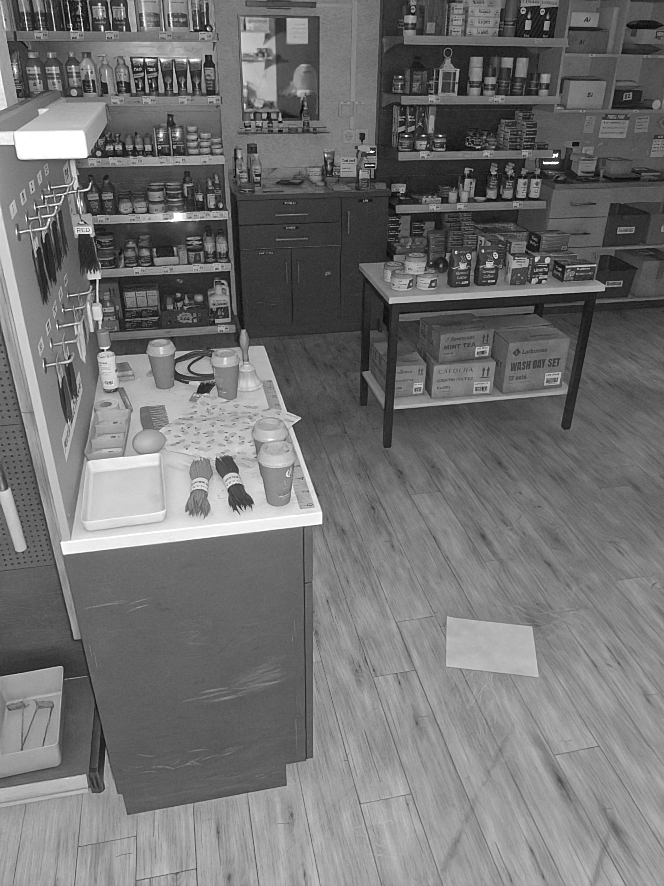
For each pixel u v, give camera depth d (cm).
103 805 176.0
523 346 329.3
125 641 146.3
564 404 375.0
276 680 161.4
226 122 430.1
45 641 185.3
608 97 442.5
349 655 220.4
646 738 194.9
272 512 140.7
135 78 369.8
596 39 426.0
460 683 211.3
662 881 161.2
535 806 177.1
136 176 424.0
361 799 178.4
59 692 188.3
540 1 395.2
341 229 423.0
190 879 160.7
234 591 146.0
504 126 432.5
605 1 435.3
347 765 186.8
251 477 151.8
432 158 417.2
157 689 154.9
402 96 397.9
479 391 336.2
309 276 432.9
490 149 428.0
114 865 163.1
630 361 426.9
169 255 421.0
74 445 145.9
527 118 433.2
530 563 260.3
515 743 193.2
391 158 450.8
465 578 252.7
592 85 439.0
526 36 402.8
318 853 166.3
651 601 243.1
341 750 190.8
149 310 423.7
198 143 397.4
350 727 197.2
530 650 222.8
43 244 121.3
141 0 354.5
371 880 161.0
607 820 174.1
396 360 311.1
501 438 342.2
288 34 412.4
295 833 170.4
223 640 152.0
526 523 281.9
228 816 174.0
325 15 413.3
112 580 138.1
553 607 240.1
